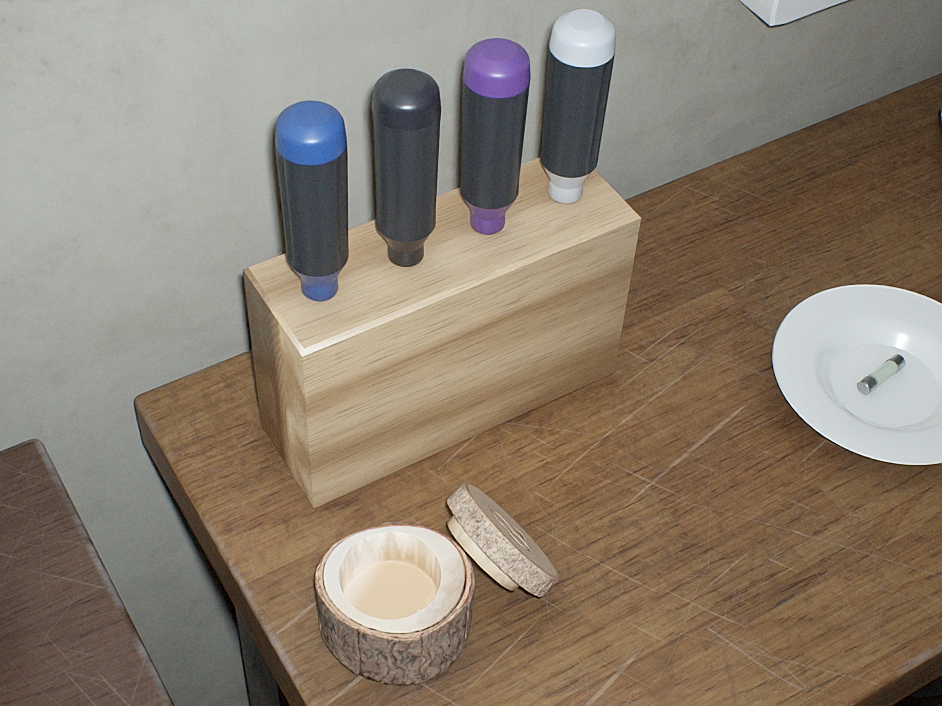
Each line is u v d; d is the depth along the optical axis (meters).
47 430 0.754
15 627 0.649
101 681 0.633
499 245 0.659
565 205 0.679
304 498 0.702
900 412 0.747
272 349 0.653
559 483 0.714
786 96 0.908
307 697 0.632
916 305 0.784
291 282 0.639
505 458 0.723
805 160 0.885
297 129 0.557
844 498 0.714
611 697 0.636
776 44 0.865
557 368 0.729
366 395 0.657
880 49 0.929
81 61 0.610
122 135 0.649
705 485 0.716
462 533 0.638
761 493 0.714
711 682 0.643
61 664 0.637
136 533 0.855
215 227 0.719
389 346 0.641
